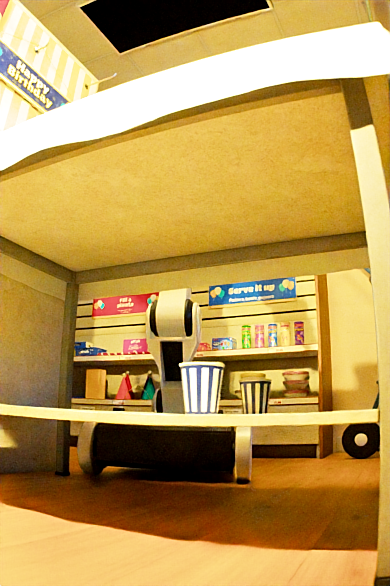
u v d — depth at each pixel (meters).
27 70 1.529
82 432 1.494
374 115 0.745
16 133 0.815
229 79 0.620
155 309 1.681
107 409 2.849
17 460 1.366
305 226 1.224
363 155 0.567
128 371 3.217
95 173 0.973
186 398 0.762
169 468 1.443
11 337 1.430
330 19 2.862
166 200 1.098
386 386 0.482
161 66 3.456
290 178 0.982
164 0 2.696
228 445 1.426
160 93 0.675
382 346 0.496
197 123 0.801
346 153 0.872
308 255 1.371
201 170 0.962
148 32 2.995
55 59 1.738
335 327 2.830
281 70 0.582
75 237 1.321
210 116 0.712
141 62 3.405
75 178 0.992
